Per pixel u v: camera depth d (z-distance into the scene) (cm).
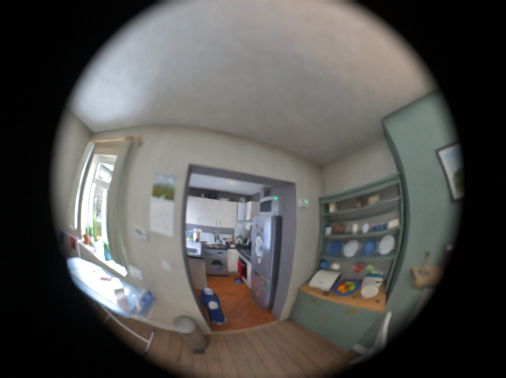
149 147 56.5
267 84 46.2
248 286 163.9
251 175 95.8
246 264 189.5
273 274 113.6
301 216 105.2
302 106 59.8
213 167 80.9
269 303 94.4
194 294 48.2
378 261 30.2
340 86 31.1
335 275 65.0
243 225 309.3
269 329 35.9
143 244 38.0
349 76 18.9
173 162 66.6
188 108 58.0
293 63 27.7
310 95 48.6
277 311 70.3
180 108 55.3
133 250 28.3
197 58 19.3
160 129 63.1
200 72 30.9
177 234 57.0
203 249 203.2
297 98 53.9
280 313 63.9
